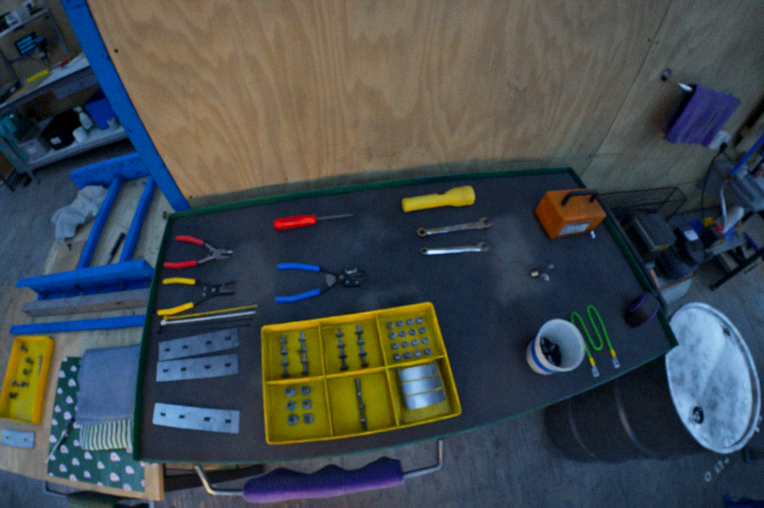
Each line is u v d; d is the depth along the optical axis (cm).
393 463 48.4
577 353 45.5
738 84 58.5
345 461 109.9
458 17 48.0
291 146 67.2
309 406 46.7
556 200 63.5
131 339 62.9
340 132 66.5
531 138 75.0
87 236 81.7
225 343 53.2
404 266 62.9
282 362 50.0
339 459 110.4
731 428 46.0
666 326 51.2
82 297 63.7
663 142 80.6
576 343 46.6
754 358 113.6
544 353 50.3
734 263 135.2
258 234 67.9
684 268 86.8
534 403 46.3
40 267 162.4
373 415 46.4
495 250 64.9
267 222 69.9
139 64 43.9
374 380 49.8
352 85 57.5
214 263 63.5
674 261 90.3
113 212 87.4
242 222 70.0
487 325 55.2
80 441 46.0
